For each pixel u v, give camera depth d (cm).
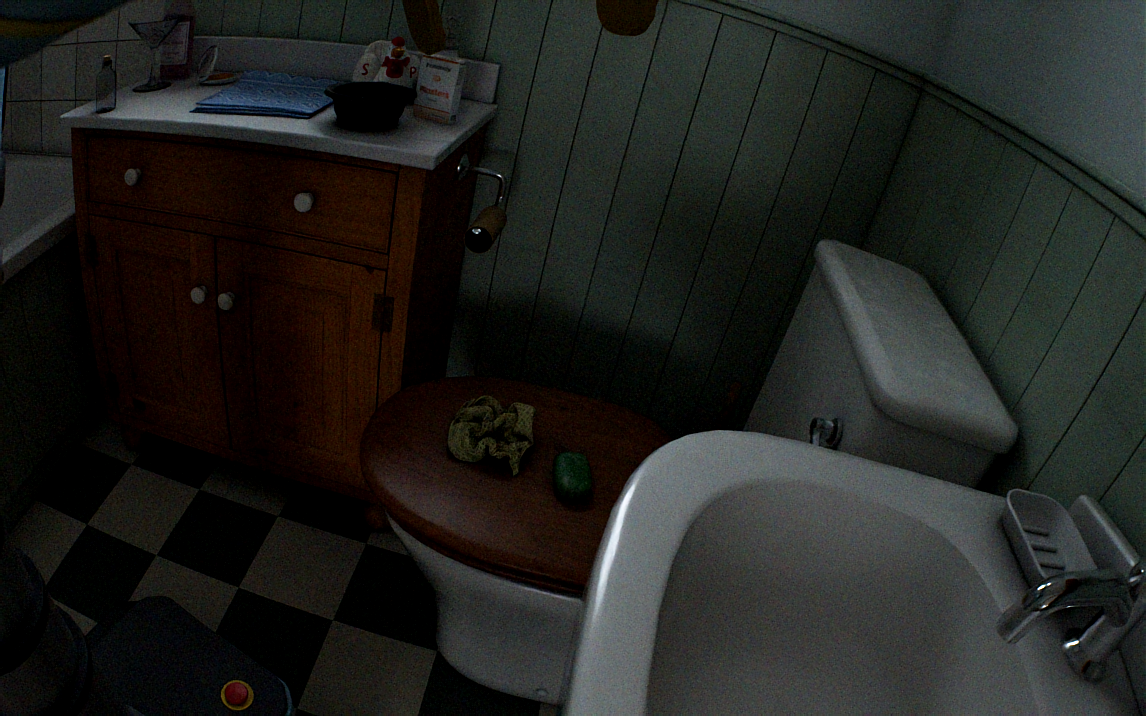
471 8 104.9
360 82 92.9
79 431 129.4
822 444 75.6
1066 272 59.5
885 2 95.6
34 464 110.6
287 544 128.4
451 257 123.8
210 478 135.3
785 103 109.7
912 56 100.8
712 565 47.8
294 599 119.2
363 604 122.8
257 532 128.4
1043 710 33.5
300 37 109.0
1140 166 48.0
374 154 86.2
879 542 47.9
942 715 42.5
